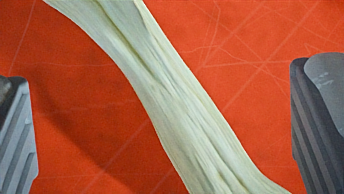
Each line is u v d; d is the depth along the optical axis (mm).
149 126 150
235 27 153
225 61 152
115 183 149
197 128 144
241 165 146
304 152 126
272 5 154
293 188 154
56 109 148
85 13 142
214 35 152
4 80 132
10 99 129
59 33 149
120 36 143
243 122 153
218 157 145
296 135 137
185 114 144
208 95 148
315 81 127
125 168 150
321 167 113
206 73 152
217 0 152
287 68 154
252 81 153
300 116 127
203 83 152
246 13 153
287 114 154
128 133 150
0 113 124
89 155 149
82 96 149
